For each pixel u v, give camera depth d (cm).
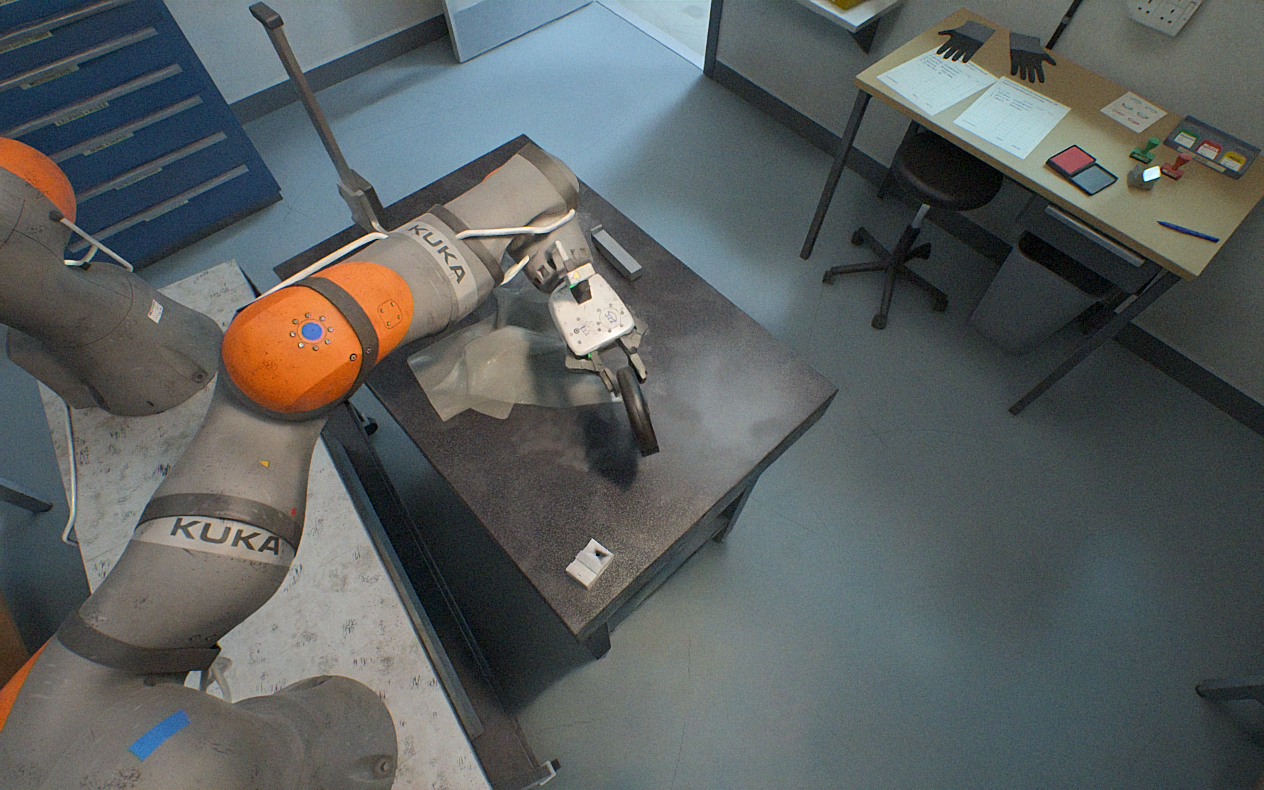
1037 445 201.9
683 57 301.1
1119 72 176.1
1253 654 171.5
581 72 293.5
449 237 74.9
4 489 167.6
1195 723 162.5
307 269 69.3
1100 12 171.2
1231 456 202.0
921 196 181.8
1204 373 207.6
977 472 196.5
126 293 98.6
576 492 94.3
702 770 154.0
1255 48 153.0
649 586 151.9
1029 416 207.2
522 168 80.8
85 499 102.0
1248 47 153.8
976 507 190.6
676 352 107.5
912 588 177.8
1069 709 163.3
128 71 182.9
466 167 129.0
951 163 185.0
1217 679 161.7
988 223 233.4
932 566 181.1
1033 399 197.4
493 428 99.3
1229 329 194.3
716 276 233.5
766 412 102.2
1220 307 192.5
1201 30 158.2
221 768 51.0
